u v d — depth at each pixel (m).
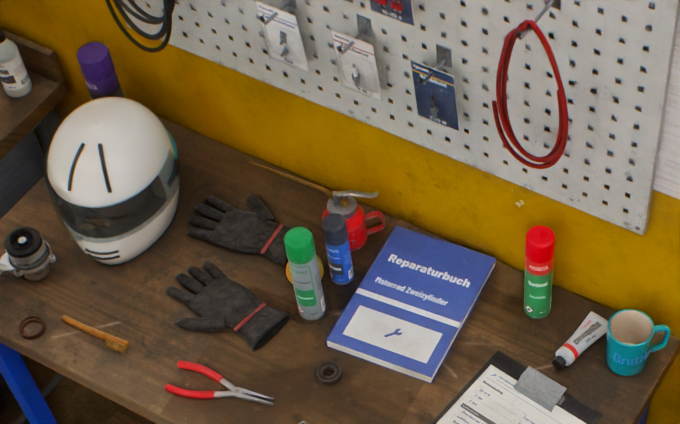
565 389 2.218
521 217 2.278
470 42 1.983
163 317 2.351
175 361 2.296
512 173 2.174
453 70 2.052
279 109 2.406
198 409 2.238
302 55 2.172
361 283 2.357
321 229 2.459
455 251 2.395
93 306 2.368
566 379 2.258
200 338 2.323
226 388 2.262
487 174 2.234
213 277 2.384
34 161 2.835
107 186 2.275
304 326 2.333
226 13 2.242
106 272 2.412
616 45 1.833
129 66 2.559
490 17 1.919
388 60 2.115
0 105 2.664
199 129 2.604
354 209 2.363
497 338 2.310
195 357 2.300
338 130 2.361
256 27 2.229
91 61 2.433
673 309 2.254
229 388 2.252
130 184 2.295
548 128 2.062
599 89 1.917
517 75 1.985
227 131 2.556
